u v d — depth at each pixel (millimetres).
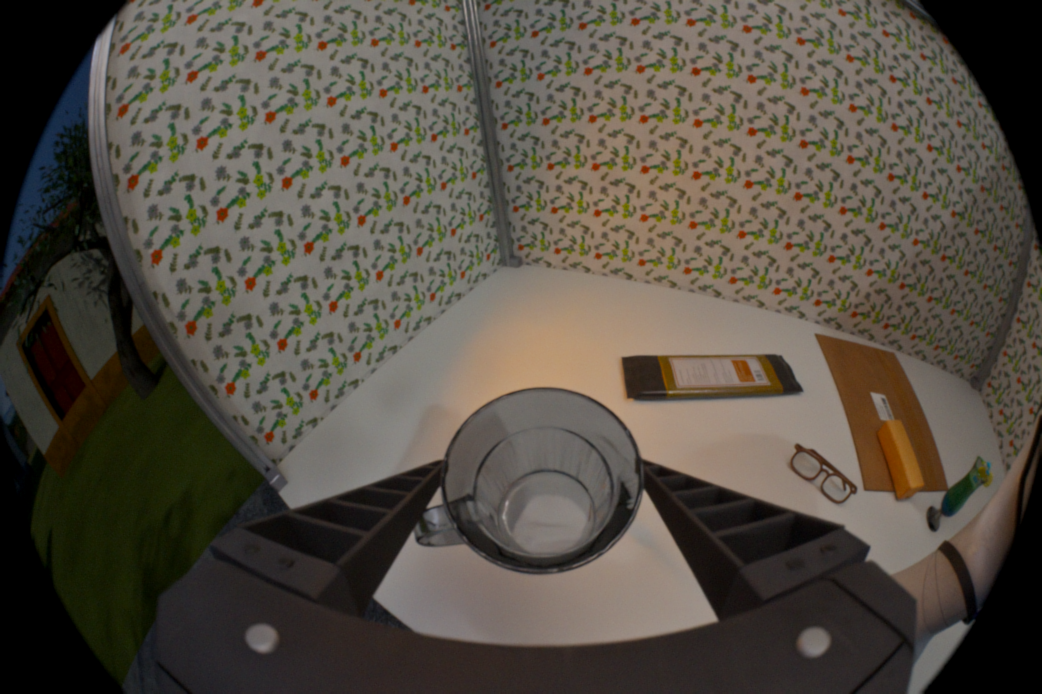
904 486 216
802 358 512
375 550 70
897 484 235
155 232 211
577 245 841
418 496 106
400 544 86
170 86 129
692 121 505
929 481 202
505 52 573
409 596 299
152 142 152
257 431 422
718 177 551
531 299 796
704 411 465
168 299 255
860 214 390
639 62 471
